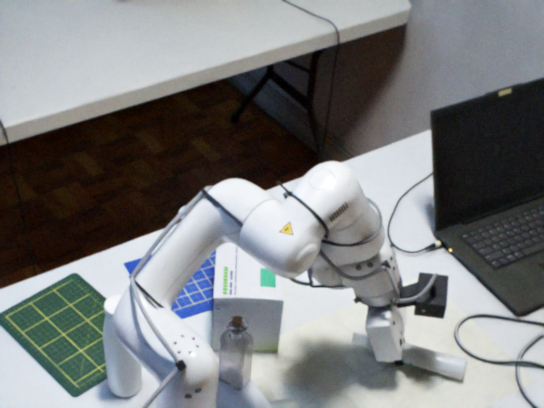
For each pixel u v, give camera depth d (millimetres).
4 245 2675
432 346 1457
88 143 3072
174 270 1105
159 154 3043
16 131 1885
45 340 1427
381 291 1270
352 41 2695
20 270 2599
